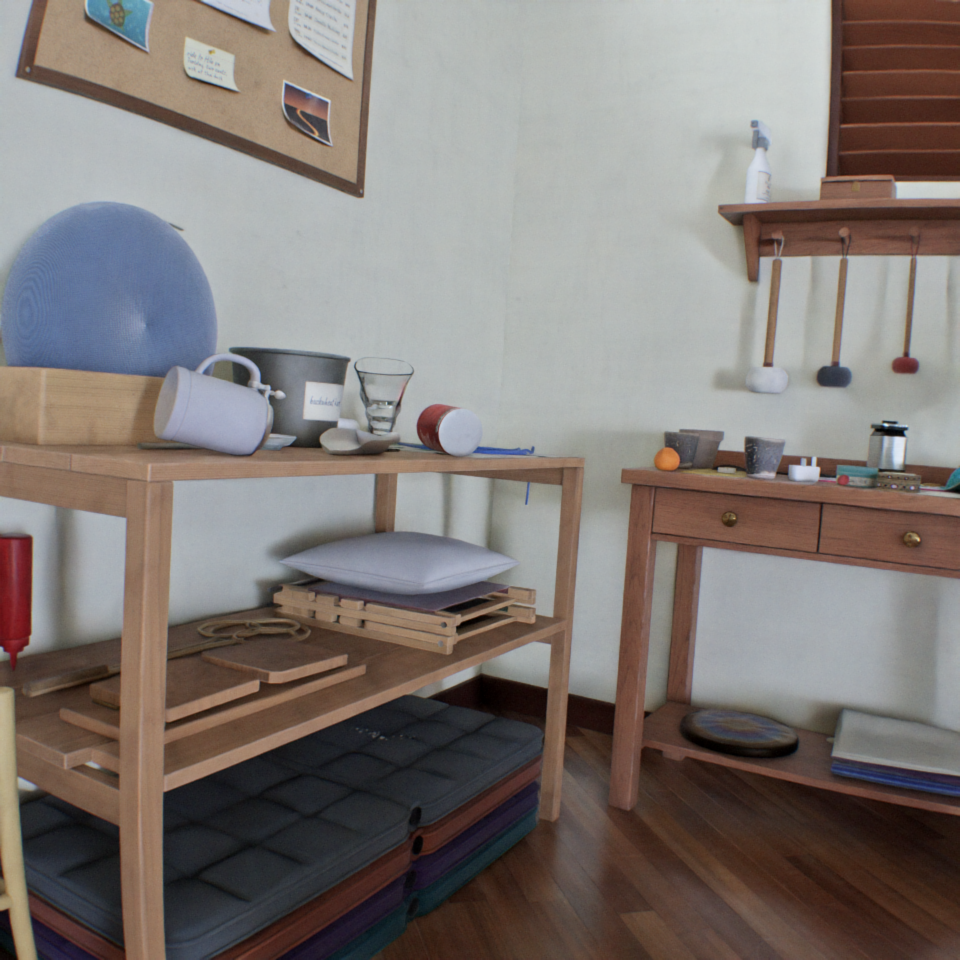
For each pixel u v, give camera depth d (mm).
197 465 1047
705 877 1841
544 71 2707
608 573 2659
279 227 1913
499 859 1865
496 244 2707
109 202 1299
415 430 2424
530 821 1990
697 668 2540
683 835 2032
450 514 2622
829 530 1909
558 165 2695
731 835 2046
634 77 2573
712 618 2515
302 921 1312
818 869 1894
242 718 1257
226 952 1185
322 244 2035
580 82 2653
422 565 1732
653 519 2093
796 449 2393
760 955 1553
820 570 2373
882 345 2283
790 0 2351
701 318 2503
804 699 2403
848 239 2263
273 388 1567
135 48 1532
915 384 2249
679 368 2537
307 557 1825
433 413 1683
